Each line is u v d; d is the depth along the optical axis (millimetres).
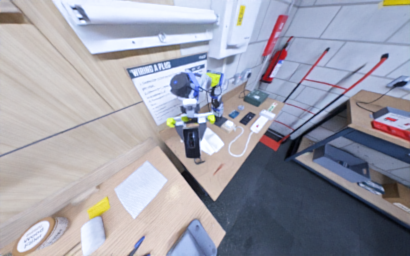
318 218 1044
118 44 259
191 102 246
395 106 900
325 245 917
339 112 1156
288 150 1600
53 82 237
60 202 396
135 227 380
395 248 907
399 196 940
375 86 925
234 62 738
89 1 199
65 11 188
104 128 373
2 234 322
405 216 930
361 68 926
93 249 325
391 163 1106
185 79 256
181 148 619
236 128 739
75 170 384
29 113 238
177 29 335
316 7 920
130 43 274
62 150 322
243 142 653
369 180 998
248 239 940
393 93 883
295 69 1240
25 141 258
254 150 1597
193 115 298
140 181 487
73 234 367
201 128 290
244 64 865
